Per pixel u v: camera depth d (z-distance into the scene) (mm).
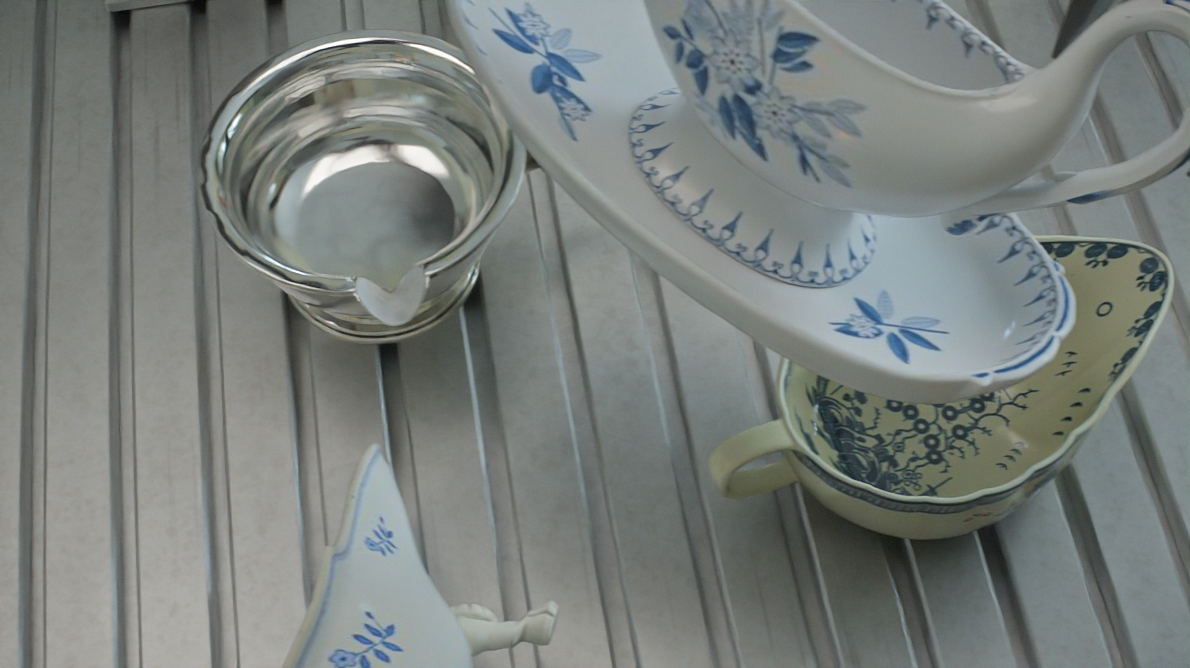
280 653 629
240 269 722
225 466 673
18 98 773
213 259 739
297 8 803
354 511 597
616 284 719
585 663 628
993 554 666
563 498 665
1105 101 776
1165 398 691
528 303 714
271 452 675
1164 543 655
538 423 683
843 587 645
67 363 696
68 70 783
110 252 727
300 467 681
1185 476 671
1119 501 665
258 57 787
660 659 629
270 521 658
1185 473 672
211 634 633
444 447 677
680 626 636
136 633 645
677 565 650
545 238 746
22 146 758
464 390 691
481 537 655
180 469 670
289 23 798
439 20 816
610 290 718
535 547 653
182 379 692
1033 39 797
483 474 670
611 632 647
